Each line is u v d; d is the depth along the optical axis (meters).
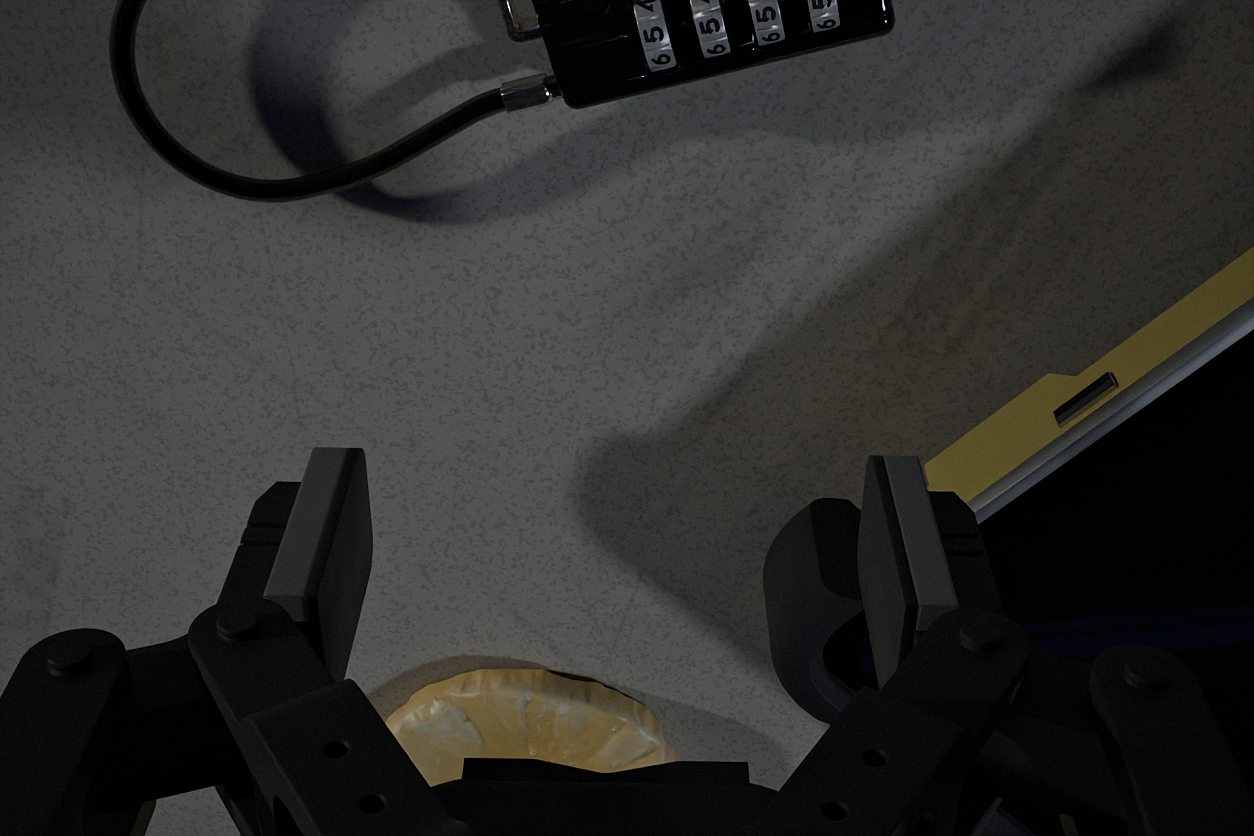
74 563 0.321
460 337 0.292
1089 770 0.182
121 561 0.321
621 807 0.162
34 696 0.174
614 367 0.295
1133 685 0.178
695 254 0.282
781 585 0.290
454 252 0.282
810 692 0.287
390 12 0.259
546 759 0.339
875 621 0.215
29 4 0.259
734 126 0.269
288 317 0.290
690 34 0.246
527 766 0.169
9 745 0.168
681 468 0.307
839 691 0.290
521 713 0.330
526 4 0.258
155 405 0.300
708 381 0.297
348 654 0.214
